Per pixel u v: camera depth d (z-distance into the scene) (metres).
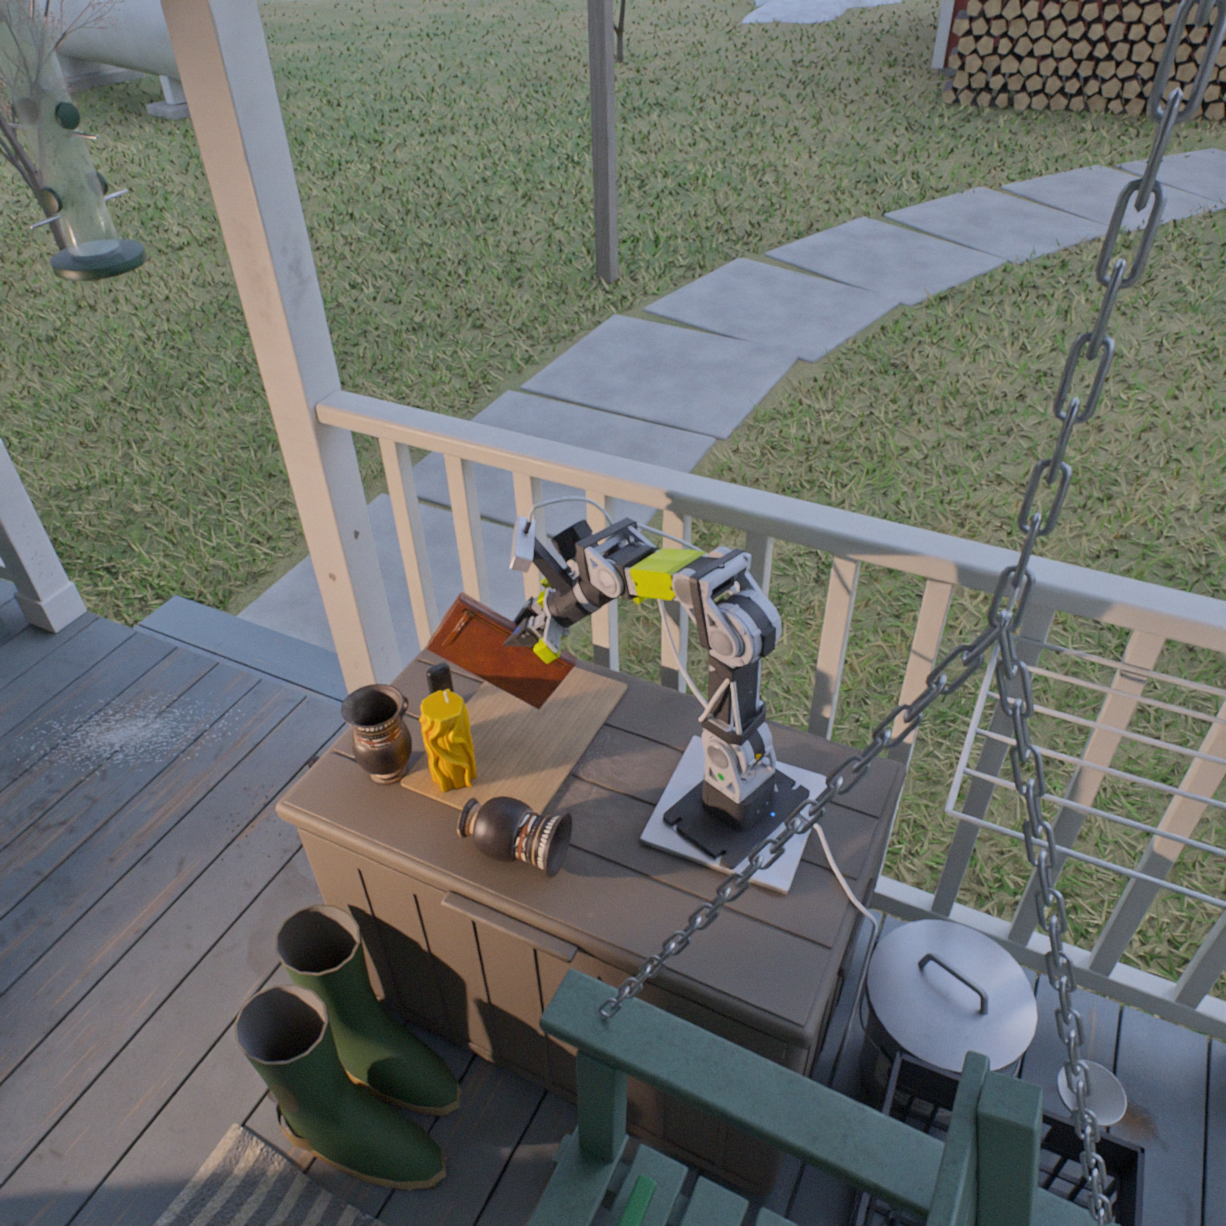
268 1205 1.539
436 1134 1.627
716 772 1.333
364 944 1.640
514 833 1.308
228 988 1.834
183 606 2.985
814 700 1.577
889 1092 1.387
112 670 2.507
